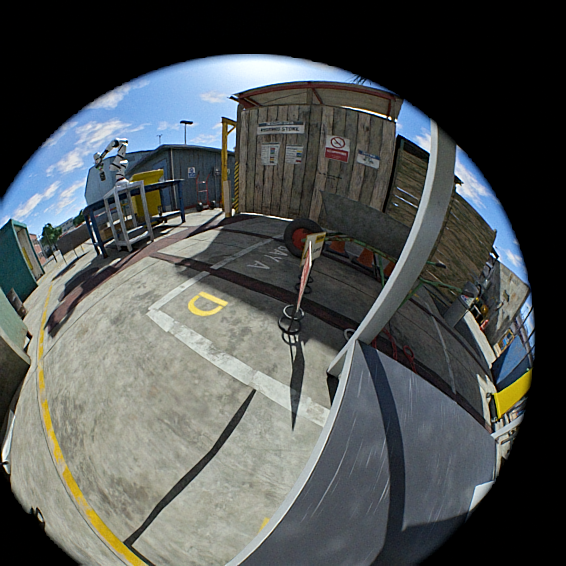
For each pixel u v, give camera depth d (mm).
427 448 168
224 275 988
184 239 1565
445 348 673
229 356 615
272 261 1159
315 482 185
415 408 246
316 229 964
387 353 641
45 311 819
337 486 174
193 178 3453
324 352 641
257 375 569
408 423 226
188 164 2908
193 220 2405
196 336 670
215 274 999
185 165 2864
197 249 1318
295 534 119
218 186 4439
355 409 268
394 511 96
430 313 959
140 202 1977
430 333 770
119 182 817
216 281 947
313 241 665
